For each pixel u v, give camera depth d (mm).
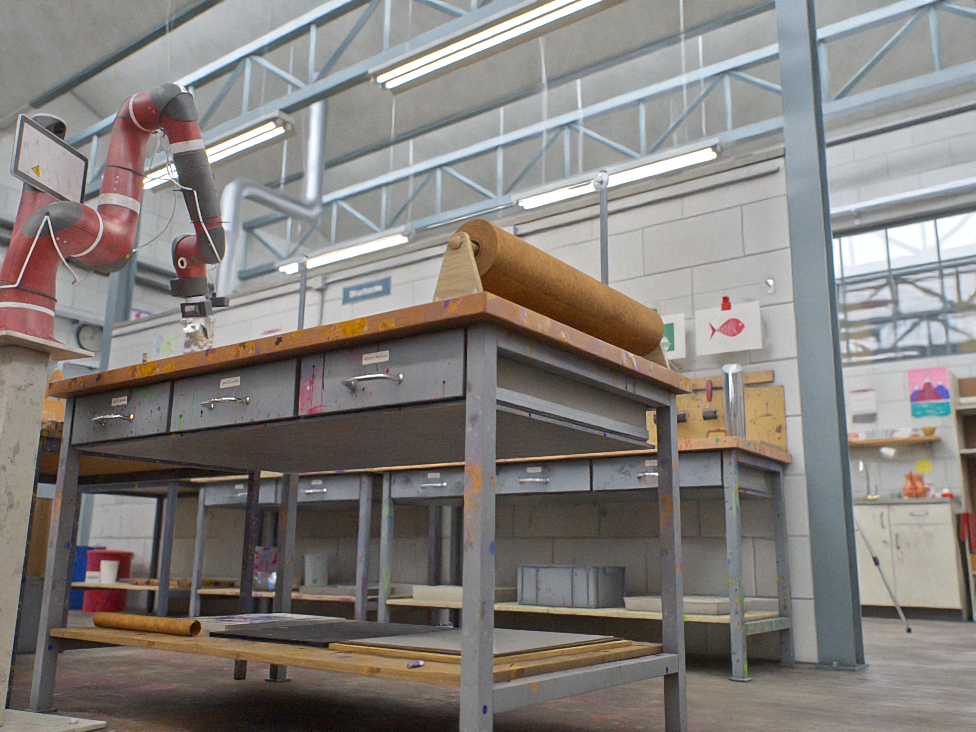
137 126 2389
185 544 5982
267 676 2922
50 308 2131
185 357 2004
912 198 7435
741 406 3384
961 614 6291
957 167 7352
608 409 1995
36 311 2092
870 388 7445
